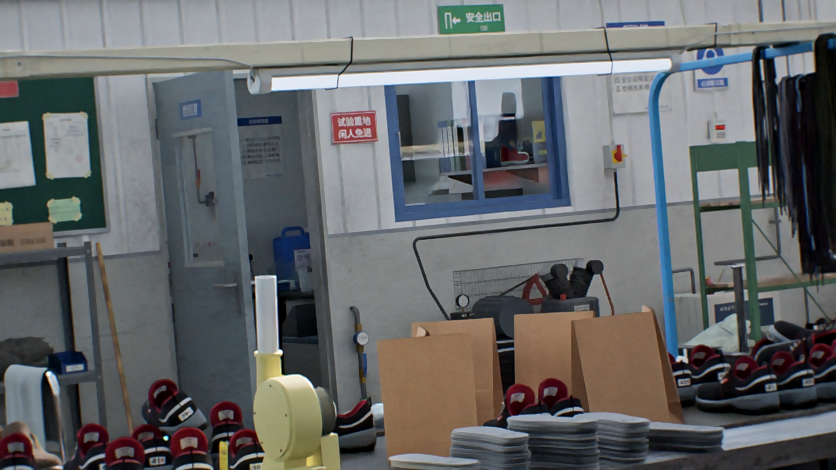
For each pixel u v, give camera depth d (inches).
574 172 423.84
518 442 168.65
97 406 369.68
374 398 398.67
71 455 355.80
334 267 394.85
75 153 368.04
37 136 364.56
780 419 197.15
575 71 196.63
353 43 183.37
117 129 372.83
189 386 373.72
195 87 359.18
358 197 398.67
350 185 397.84
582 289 405.04
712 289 350.73
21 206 362.77
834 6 461.82
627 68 199.72
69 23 369.25
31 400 272.11
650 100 231.83
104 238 371.83
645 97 433.35
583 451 172.07
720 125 441.53
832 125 204.05
